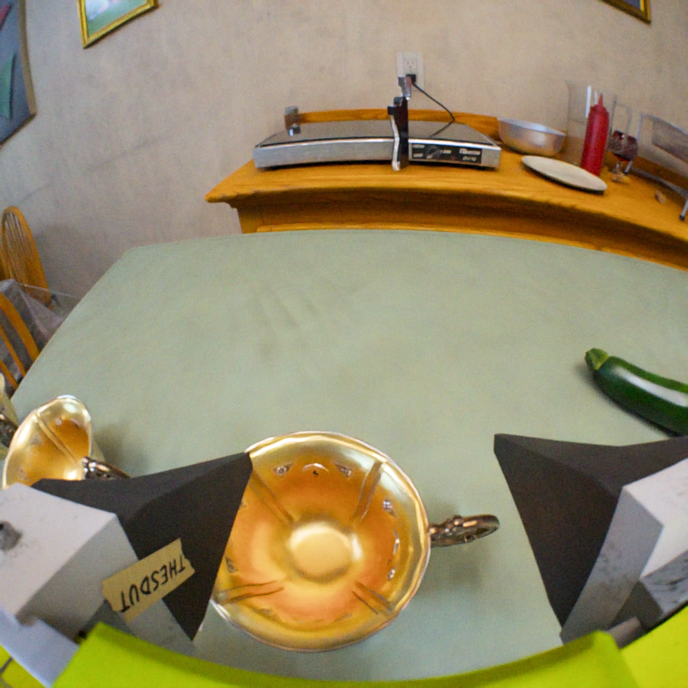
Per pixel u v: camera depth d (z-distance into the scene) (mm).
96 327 357
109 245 1162
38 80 548
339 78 689
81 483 54
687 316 298
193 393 274
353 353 295
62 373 303
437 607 150
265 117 787
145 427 250
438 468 215
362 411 253
